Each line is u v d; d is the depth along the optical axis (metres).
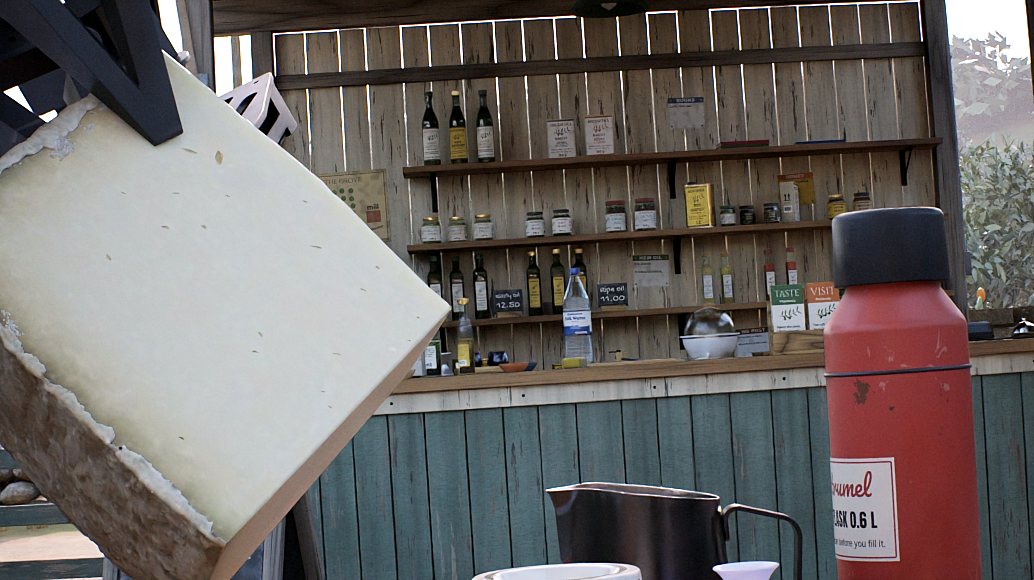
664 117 7.957
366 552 5.662
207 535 0.500
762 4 7.937
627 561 0.990
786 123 7.975
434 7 7.861
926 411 1.009
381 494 5.672
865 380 1.017
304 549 4.632
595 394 5.696
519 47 7.947
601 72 7.955
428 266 7.890
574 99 7.946
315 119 7.901
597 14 7.126
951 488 1.011
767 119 7.972
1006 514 5.741
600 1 6.853
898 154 7.988
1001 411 5.755
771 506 5.715
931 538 1.006
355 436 5.677
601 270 7.917
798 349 5.746
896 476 1.009
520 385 5.668
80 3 0.675
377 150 7.905
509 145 7.927
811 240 7.956
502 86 7.937
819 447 5.728
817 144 7.730
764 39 7.987
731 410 5.724
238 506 0.509
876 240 1.024
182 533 0.505
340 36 7.920
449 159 7.915
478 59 7.938
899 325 1.011
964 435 1.021
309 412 0.535
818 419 5.732
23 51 0.622
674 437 5.713
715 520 1.010
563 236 7.674
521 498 5.687
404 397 5.674
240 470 0.516
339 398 0.542
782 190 7.810
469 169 7.692
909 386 1.009
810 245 7.955
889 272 1.020
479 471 5.686
